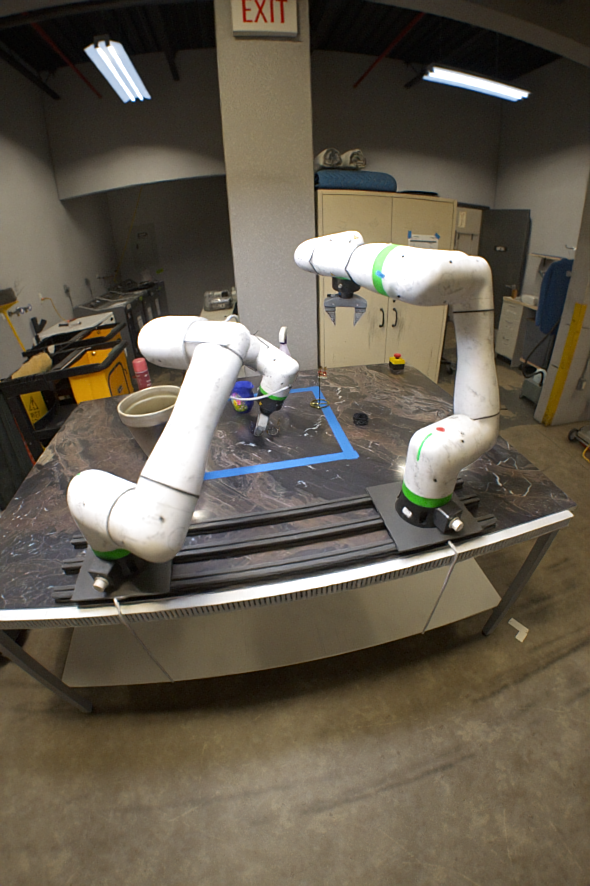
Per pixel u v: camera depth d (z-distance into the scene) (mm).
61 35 2085
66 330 2911
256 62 1225
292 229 1741
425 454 768
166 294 6320
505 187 4125
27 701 1139
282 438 1322
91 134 3118
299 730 1135
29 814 784
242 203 1618
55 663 1311
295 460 1200
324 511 968
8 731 1017
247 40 1156
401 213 1806
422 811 855
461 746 1024
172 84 3006
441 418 1413
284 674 1338
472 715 1117
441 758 999
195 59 2888
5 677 1212
